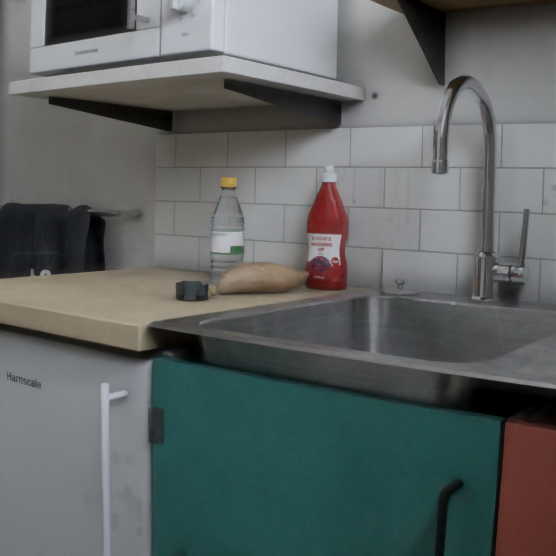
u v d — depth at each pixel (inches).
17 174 85.94
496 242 54.44
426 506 32.75
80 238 73.94
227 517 39.19
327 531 35.71
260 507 37.94
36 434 48.52
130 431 43.47
